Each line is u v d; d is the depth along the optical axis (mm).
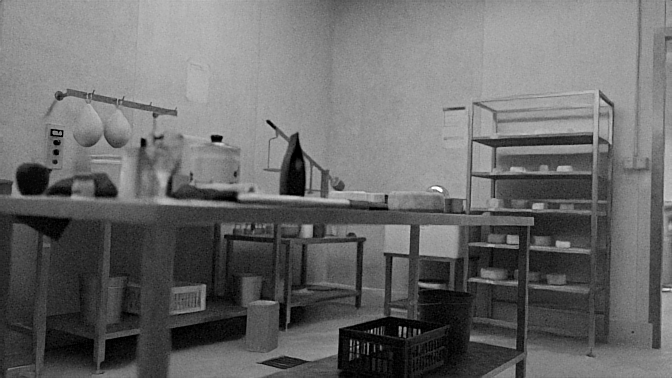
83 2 3654
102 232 3015
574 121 4502
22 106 3354
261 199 1367
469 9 5044
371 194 2275
